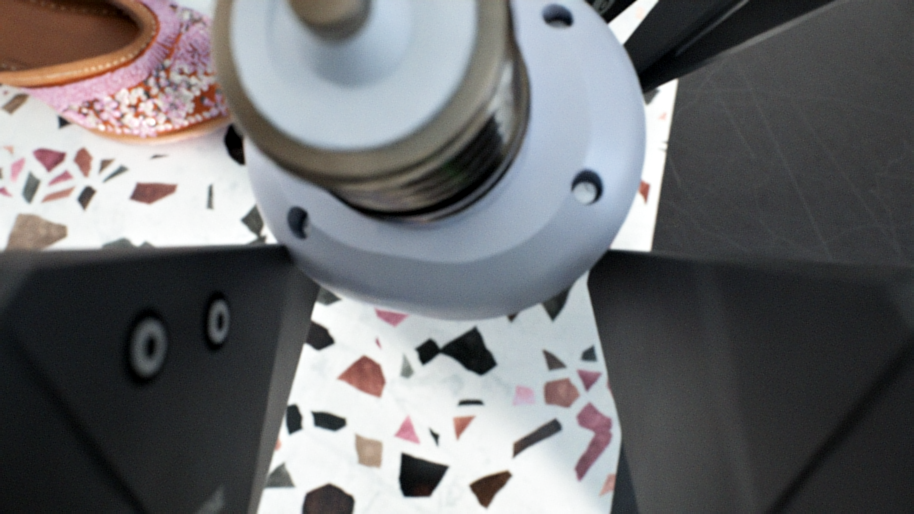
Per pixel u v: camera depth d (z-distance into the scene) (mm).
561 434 263
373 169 61
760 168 305
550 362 273
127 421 58
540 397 268
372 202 73
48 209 297
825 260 289
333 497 255
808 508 53
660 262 90
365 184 62
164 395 65
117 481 57
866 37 329
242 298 88
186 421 70
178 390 68
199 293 73
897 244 292
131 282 58
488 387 270
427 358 274
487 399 268
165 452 65
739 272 65
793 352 55
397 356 274
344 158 61
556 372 272
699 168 305
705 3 121
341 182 62
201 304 74
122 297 56
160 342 63
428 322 279
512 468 259
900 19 332
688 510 78
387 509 254
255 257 93
